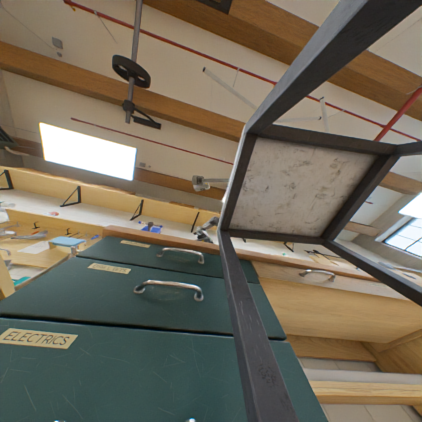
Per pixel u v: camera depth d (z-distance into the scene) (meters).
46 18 1.883
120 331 0.208
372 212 3.559
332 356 0.743
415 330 0.685
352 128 2.622
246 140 0.343
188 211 2.031
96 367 0.168
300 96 0.176
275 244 2.271
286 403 0.118
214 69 2.174
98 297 0.247
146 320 0.231
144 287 0.278
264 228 0.515
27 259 0.875
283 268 0.506
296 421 0.109
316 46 0.120
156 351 0.196
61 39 1.979
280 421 0.108
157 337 0.212
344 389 0.414
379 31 0.096
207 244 0.499
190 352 0.205
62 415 0.134
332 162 0.404
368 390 0.426
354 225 3.358
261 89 2.308
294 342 0.763
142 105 2.120
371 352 0.814
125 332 0.208
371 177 0.406
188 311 0.263
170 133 2.583
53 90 2.245
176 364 0.189
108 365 0.172
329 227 0.508
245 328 0.173
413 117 2.550
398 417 0.611
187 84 2.252
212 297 0.308
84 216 1.591
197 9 1.746
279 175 0.419
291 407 0.116
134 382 0.165
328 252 2.564
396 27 2.009
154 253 0.403
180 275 0.346
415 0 0.079
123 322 0.220
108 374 0.165
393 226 3.330
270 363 0.143
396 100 2.292
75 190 1.764
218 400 0.168
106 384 0.158
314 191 0.447
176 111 2.167
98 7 1.850
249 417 0.120
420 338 0.686
